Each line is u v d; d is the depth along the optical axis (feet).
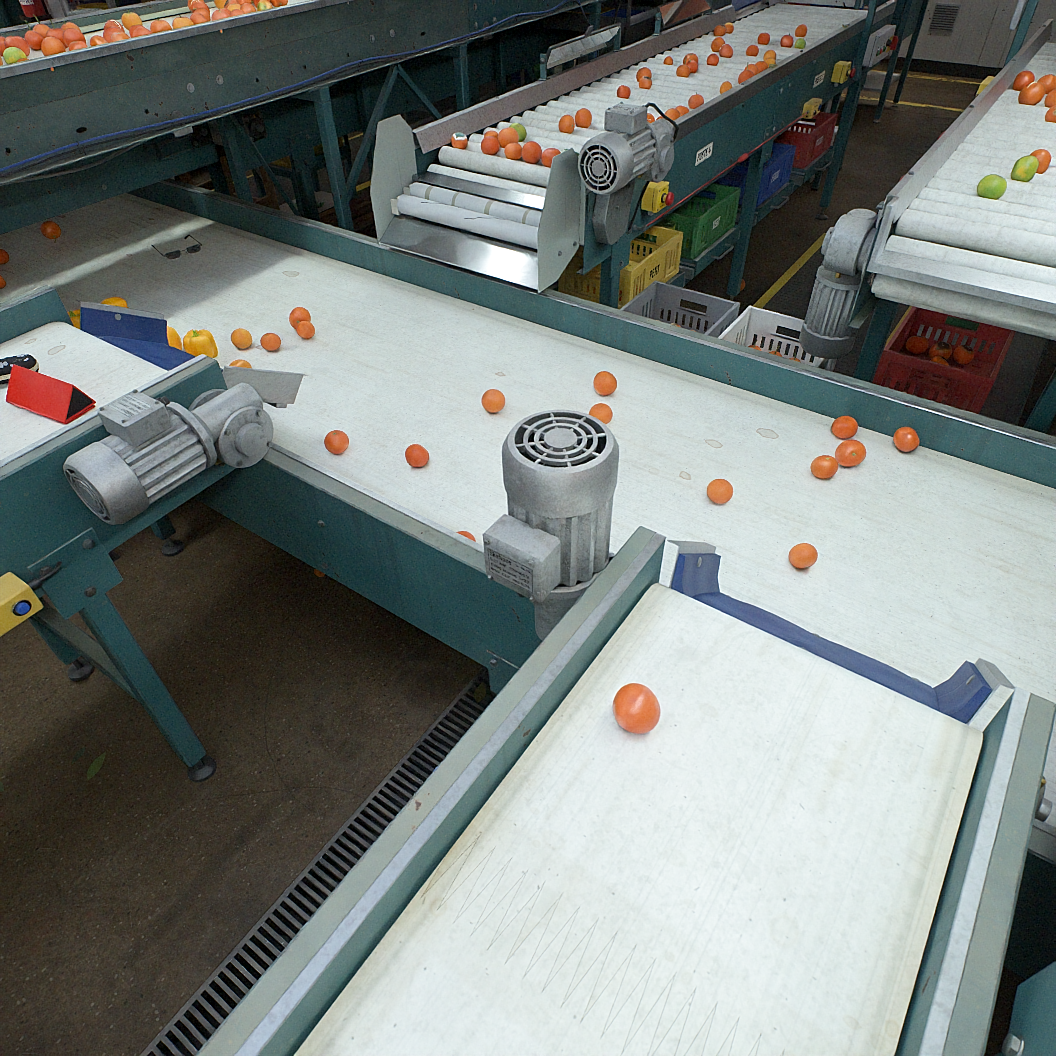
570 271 8.804
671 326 6.413
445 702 6.502
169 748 6.234
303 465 5.122
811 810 2.493
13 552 3.984
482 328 7.059
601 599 2.932
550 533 2.789
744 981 2.132
